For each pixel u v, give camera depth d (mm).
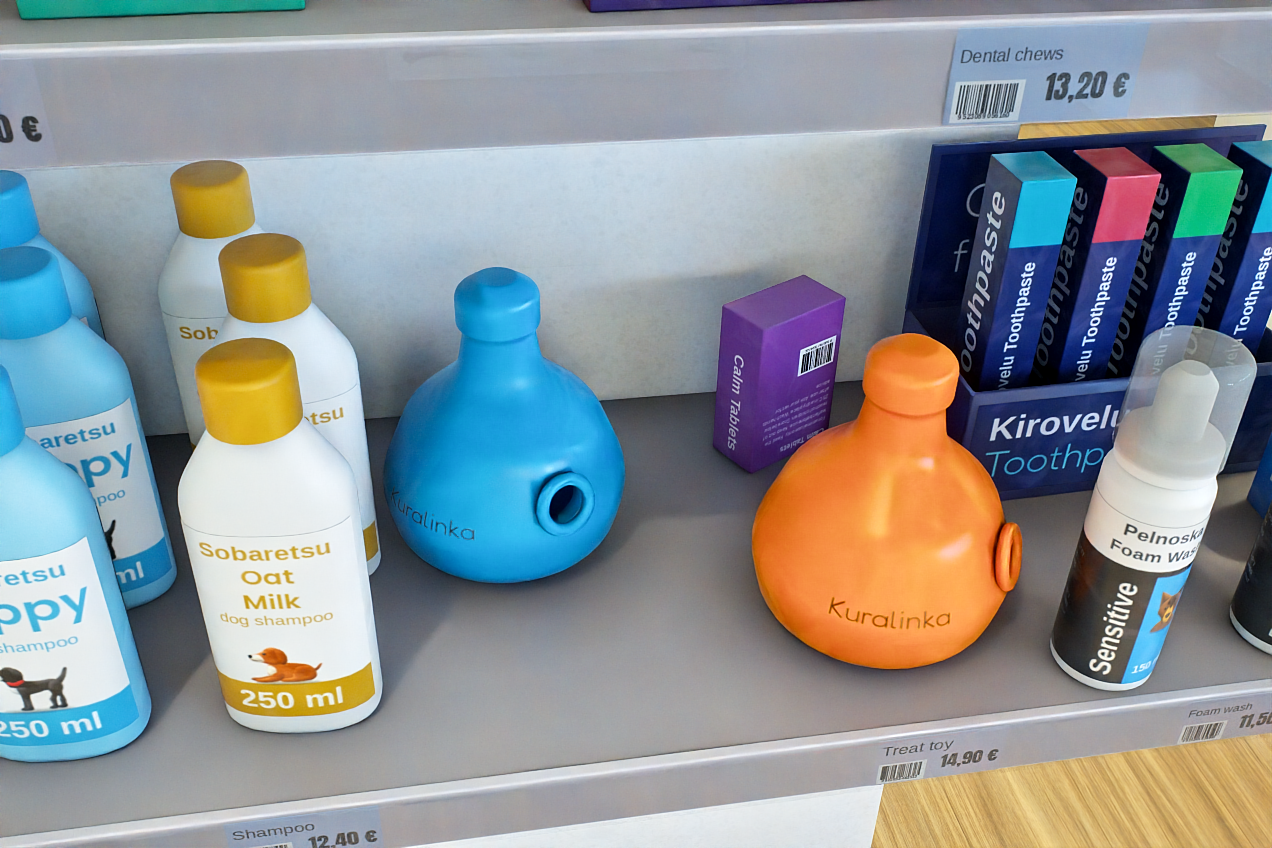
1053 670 587
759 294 685
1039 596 630
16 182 578
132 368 699
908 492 540
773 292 687
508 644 592
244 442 456
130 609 606
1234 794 1871
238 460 466
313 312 547
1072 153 642
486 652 588
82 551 476
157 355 698
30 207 585
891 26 364
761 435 696
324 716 536
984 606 554
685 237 715
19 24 346
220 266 523
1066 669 582
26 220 583
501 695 566
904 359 524
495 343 572
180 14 357
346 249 682
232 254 524
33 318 512
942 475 546
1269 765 1919
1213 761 1923
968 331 678
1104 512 534
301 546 482
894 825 1810
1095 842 1794
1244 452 712
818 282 698
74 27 345
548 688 570
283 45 337
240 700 531
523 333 573
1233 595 634
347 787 521
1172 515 515
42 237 598
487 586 626
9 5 360
